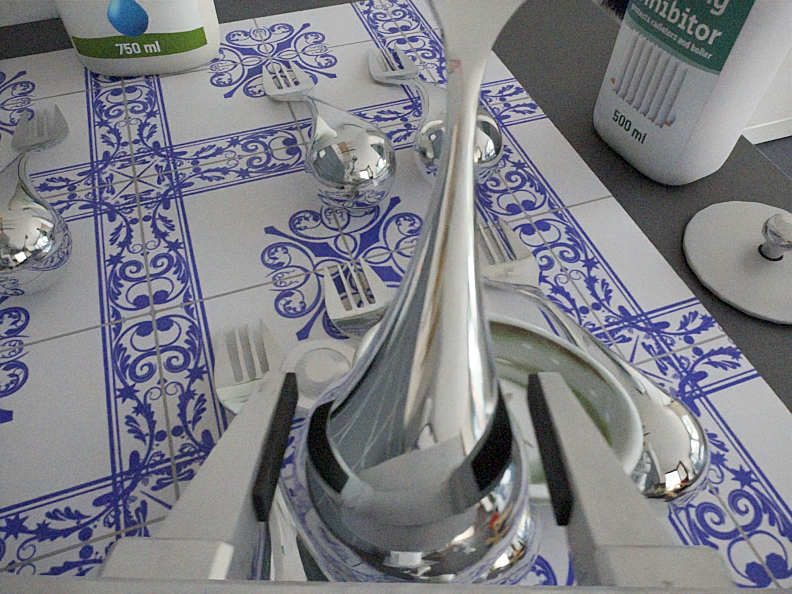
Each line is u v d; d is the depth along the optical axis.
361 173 0.291
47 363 0.267
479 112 0.305
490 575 0.180
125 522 0.225
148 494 0.232
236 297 0.291
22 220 0.260
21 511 0.227
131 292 0.292
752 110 0.312
